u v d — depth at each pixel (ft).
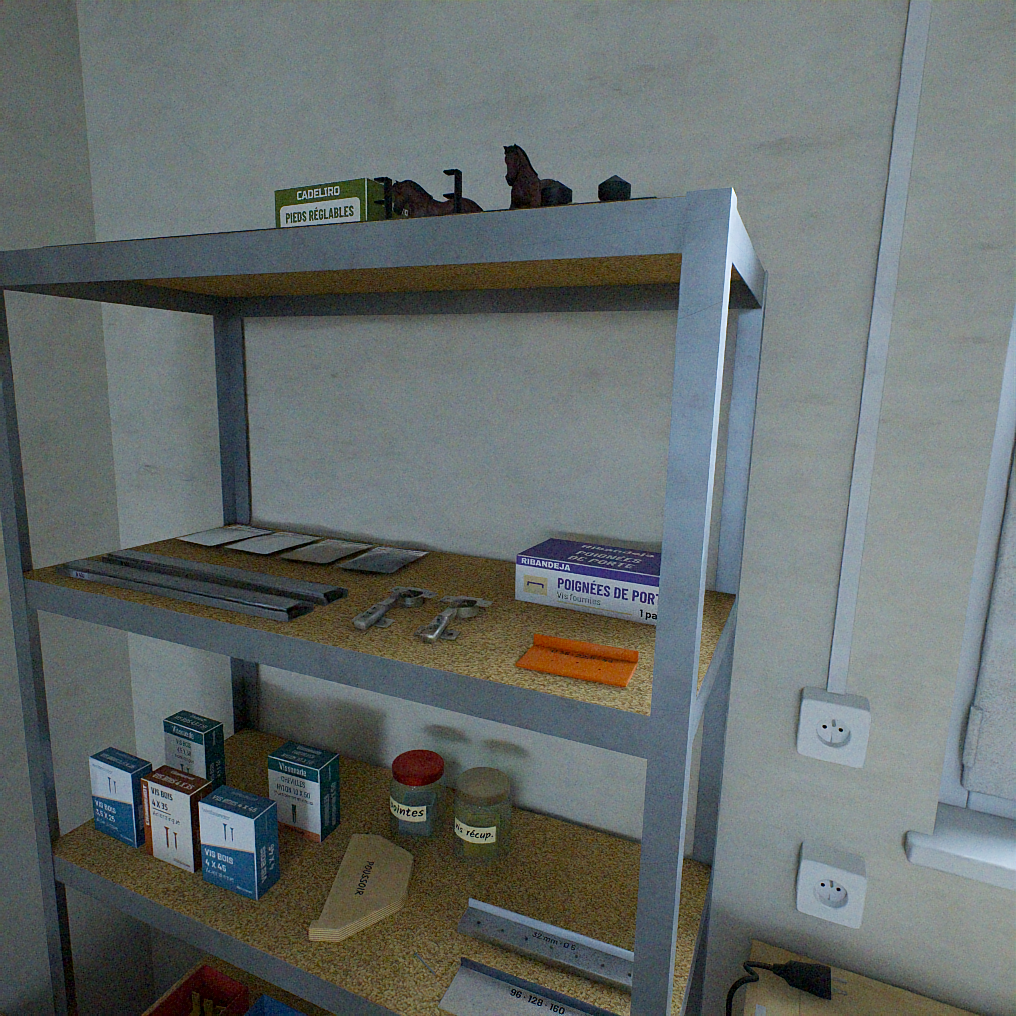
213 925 2.828
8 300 3.919
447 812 3.602
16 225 3.920
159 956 5.266
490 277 2.894
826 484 2.835
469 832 3.164
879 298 2.625
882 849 2.971
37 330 4.078
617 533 3.237
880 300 2.625
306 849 3.293
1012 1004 2.856
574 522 3.318
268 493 4.089
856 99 2.587
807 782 3.057
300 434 3.921
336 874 3.133
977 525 2.641
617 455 3.178
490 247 1.862
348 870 3.077
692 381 1.694
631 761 3.392
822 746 2.872
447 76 3.230
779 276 2.786
